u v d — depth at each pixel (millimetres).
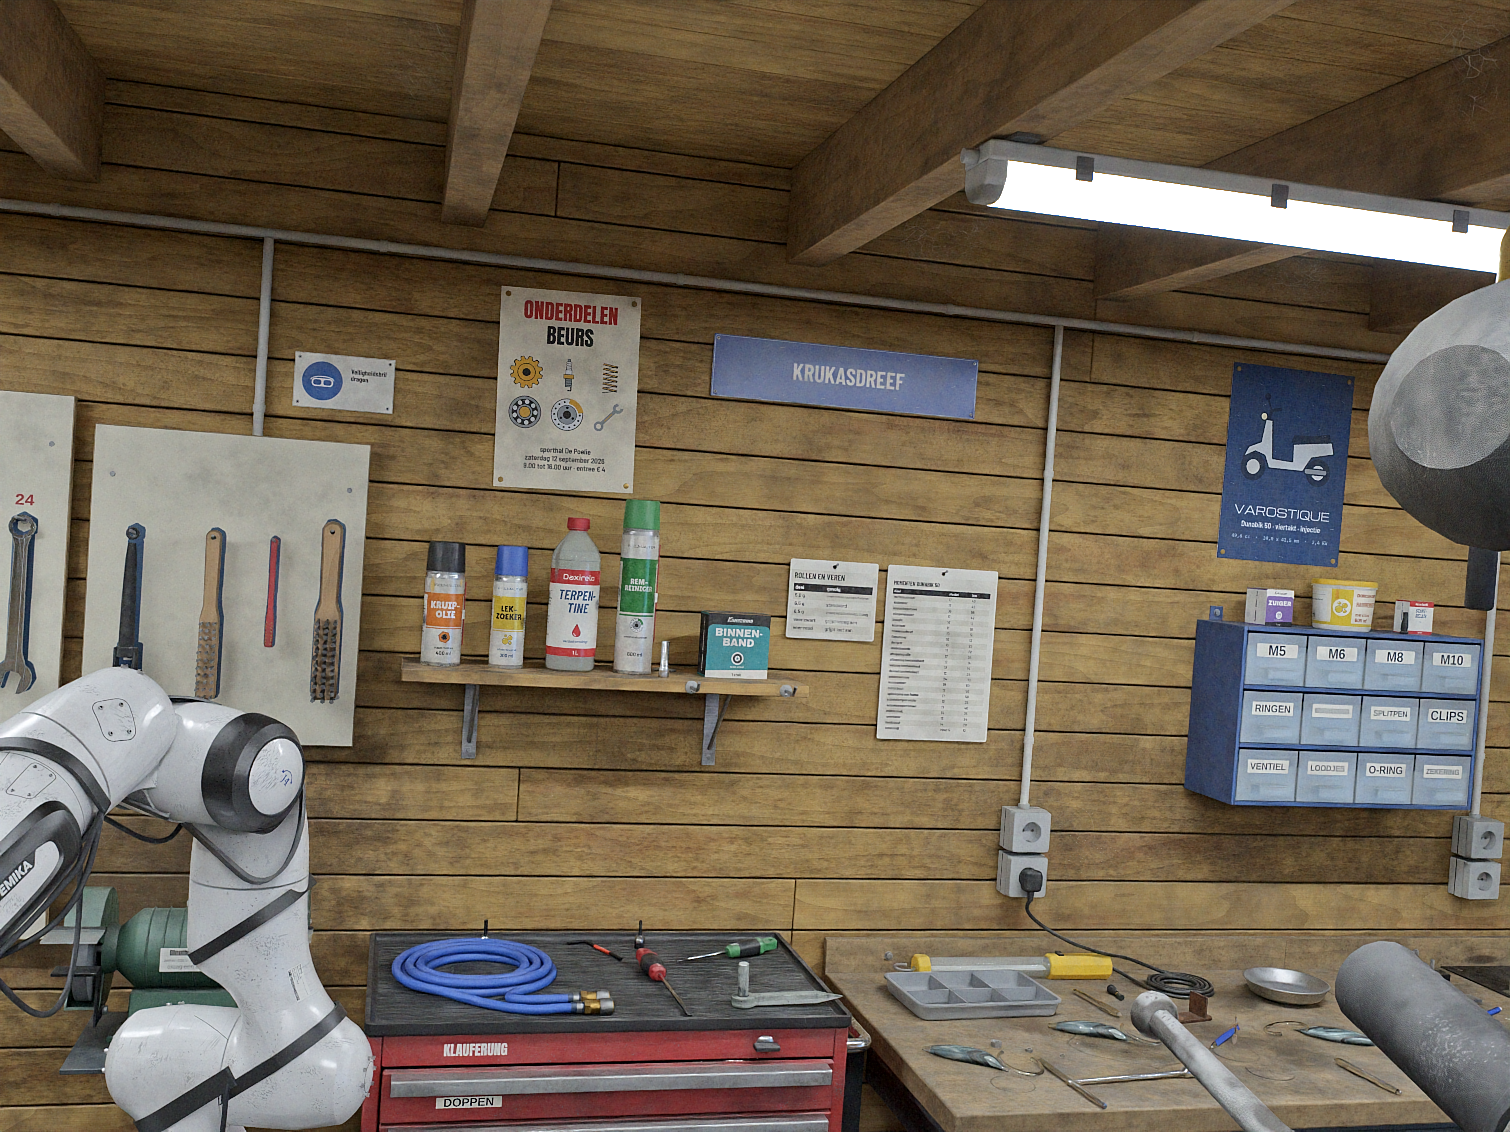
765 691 2408
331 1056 1395
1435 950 2964
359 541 2390
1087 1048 2334
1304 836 2907
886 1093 2497
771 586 2612
